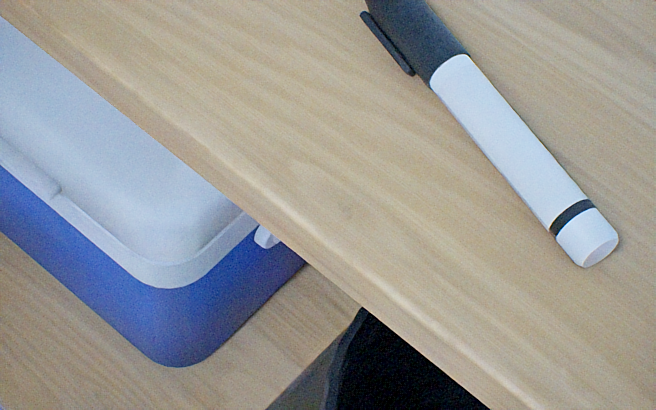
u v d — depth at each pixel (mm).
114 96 570
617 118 554
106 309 1235
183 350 1215
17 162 1104
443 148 546
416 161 543
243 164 541
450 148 546
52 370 1244
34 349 1253
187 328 1180
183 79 557
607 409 499
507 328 512
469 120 537
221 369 1248
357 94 556
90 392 1236
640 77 563
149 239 1058
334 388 1108
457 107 540
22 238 1267
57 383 1239
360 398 1224
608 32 572
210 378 1244
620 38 571
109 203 1056
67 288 1280
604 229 513
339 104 554
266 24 570
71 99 1083
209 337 1219
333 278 541
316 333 1265
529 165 524
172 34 567
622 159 545
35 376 1241
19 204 1202
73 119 1075
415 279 520
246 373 1247
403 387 1294
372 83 559
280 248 1217
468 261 524
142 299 1146
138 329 1209
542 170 523
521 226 531
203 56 563
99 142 1067
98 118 1076
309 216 531
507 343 510
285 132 548
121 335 1260
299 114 551
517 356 507
